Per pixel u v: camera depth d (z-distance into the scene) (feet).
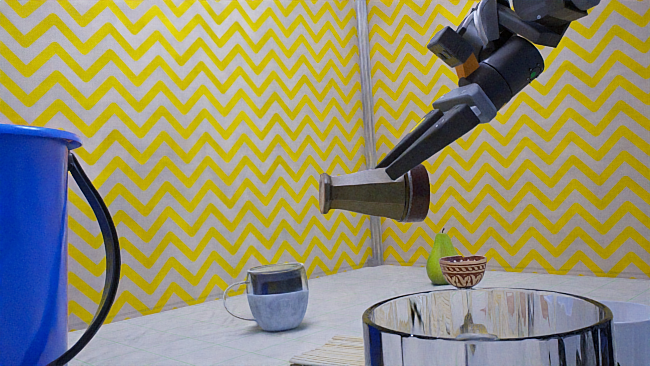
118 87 3.250
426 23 4.352
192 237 3.537
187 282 3.495
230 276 3.721
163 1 3.483
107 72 3.209
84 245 3.067
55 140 1.790
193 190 3.560
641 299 2.872
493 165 4.016
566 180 3.670
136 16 3.352
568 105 3.643
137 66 3.339
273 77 4.073
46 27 2.989
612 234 3.491
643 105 3.346
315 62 4.380
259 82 3.980
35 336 1.684
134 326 3.024
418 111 4.433
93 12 3.171
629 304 1.369
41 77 2.958
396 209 2.175
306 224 4.222
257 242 3.892
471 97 2.027
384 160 2.323
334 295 3.525
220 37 3.767
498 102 2.192
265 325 2.688
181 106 3.532
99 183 3.143
